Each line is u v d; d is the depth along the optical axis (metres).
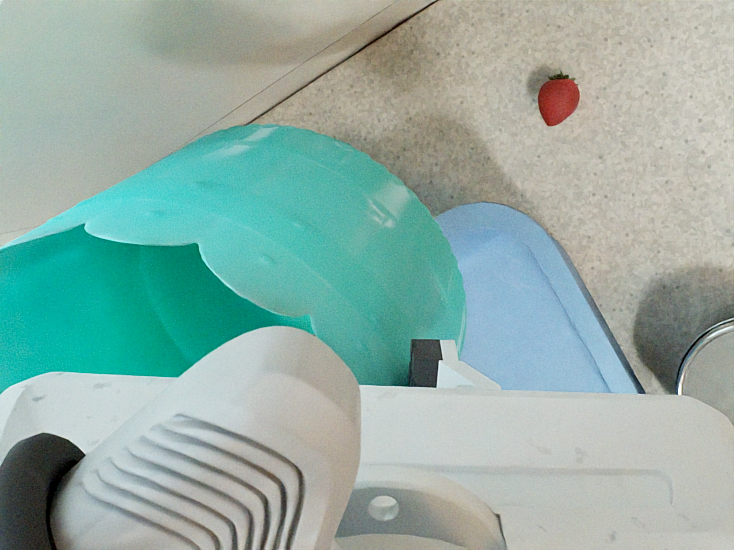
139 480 0.125
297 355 0.128
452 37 0.517
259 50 0.447
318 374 0.127
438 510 0.183
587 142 0.503
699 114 0.478
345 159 0.350
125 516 0.124
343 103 0.549
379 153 0.548
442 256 0.362
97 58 0.351
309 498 0.126
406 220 0.347
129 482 0.124
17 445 0.136
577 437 0.225
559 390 0.535
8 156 0.404
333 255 0.296
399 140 0.542
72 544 0.127
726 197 0.483
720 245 0.489
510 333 0.538
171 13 0.346
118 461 0.128
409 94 0.533
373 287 0.302
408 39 0.526
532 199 0.521
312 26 0.453
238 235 0.275
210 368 0.130
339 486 0.127
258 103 0.545
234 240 0.272
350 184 0.336
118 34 0.339
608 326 0.514
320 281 0.282
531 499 0.204
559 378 0.533
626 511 0.199
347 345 0.272
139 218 0.271
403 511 0.182
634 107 0.490
